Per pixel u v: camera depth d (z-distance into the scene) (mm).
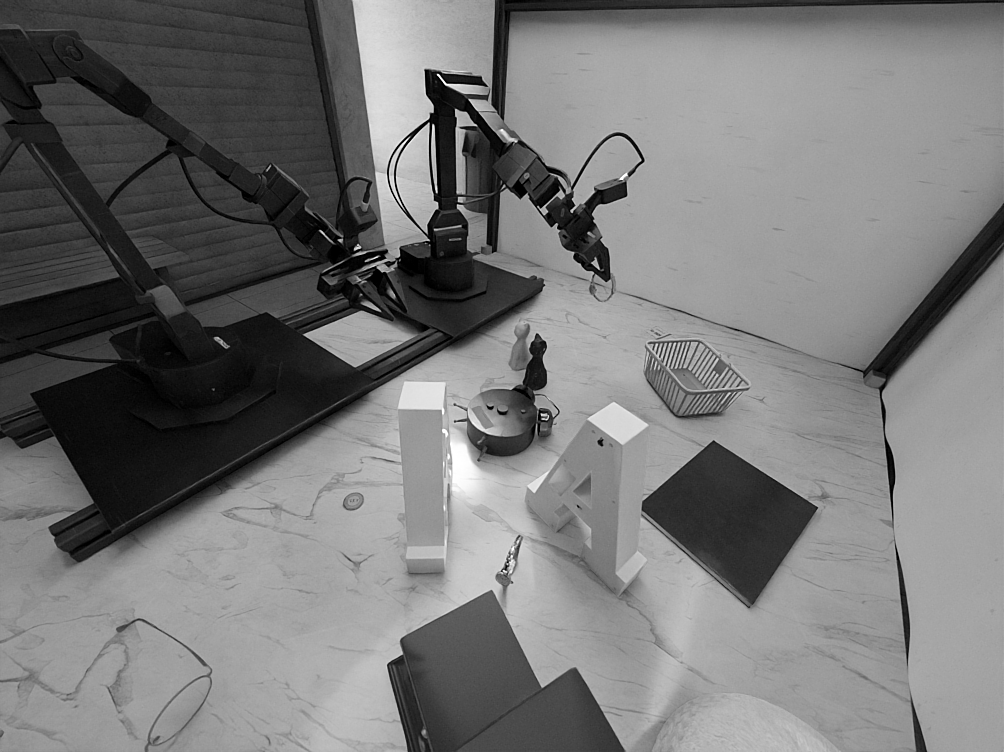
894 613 470
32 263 1641
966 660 366
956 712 357
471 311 912
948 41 625
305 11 2254
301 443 620
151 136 1932
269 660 392
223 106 2122
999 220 656
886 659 429
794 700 394
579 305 1078
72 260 1681
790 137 787
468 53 4132
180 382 560
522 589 463
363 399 712
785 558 517
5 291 1436
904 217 742
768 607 465
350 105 2620
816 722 381
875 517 579
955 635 392
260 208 2475
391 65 4728
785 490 596
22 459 562
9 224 1678
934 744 366
